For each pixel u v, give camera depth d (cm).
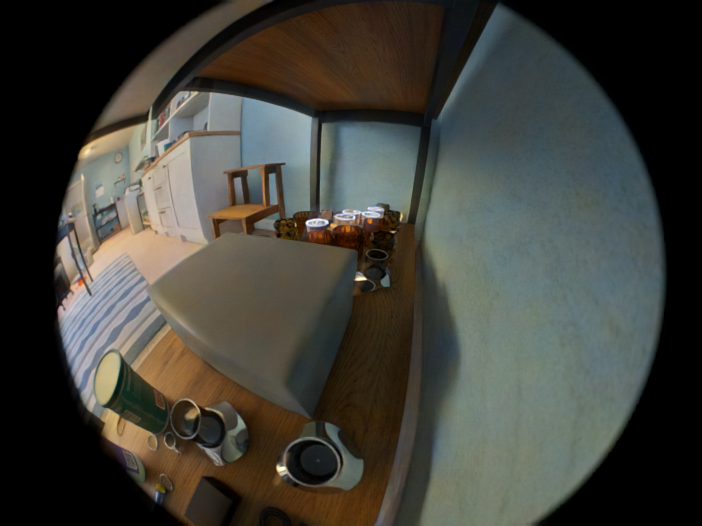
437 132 67.6
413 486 14.1
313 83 35.0
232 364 11.4
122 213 156.4
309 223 56.6
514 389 9.3
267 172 81.5
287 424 17.0
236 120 75.8
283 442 14.8
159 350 18.8
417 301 64.2
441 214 54.5
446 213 47.7
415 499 11.1
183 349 21.4
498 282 17.0
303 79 31.4
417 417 28.7
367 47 16.9
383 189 92.4
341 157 87.5
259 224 125.2
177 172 66.5
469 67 18.5
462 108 30.7
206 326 12.9
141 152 105.9
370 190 94.6
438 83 21.9
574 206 5.9
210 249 25.4
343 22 8.6
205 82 14.5
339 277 21.4
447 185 49.4
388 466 13.4
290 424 17.1
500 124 14.8
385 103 52.9
